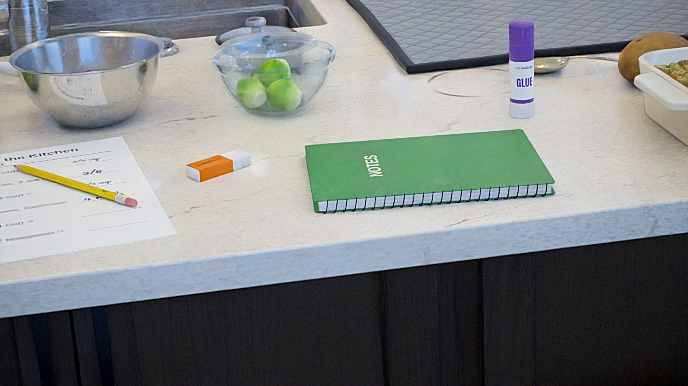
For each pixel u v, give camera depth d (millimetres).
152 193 1304
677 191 1246
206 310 1521
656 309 1623
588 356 1628
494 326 1582
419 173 1286
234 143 1426
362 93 1559
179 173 1353
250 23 1752
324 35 1795
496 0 1895
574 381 1636
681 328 1638
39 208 1283
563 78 1573
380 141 1373
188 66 1695
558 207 1226
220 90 1597
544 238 1216
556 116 1453
